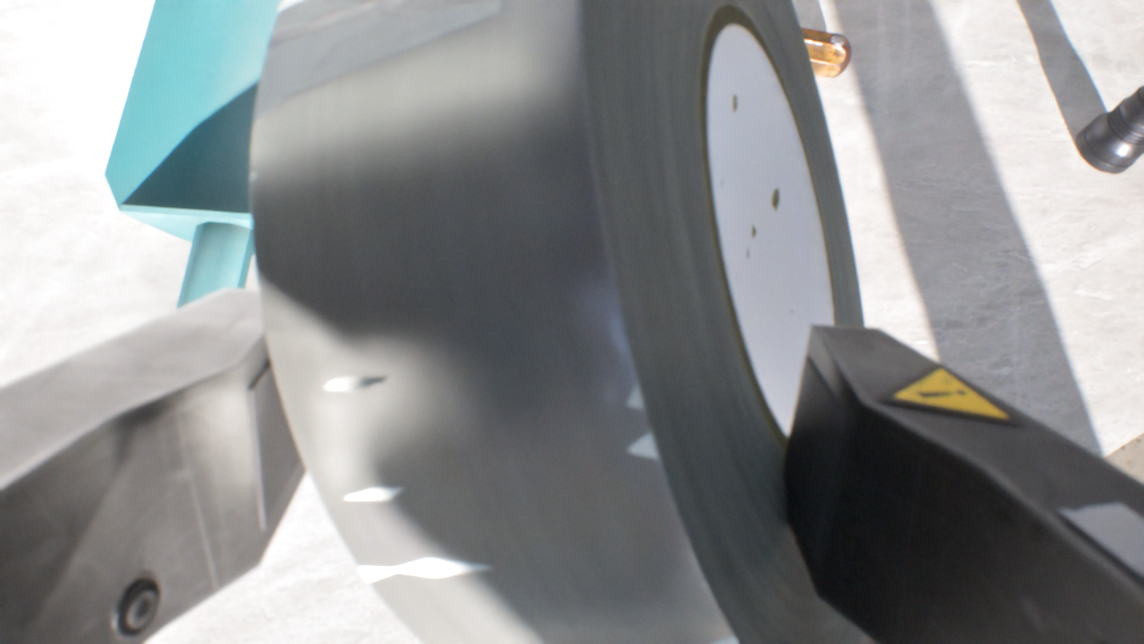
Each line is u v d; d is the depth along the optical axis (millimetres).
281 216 90
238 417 86
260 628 346
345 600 355
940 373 93
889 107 525
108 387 78
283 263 90
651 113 87
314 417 91
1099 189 517
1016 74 554
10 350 384
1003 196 504
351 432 90
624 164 79
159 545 82
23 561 66
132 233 419
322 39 93
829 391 96
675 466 78
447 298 81
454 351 81
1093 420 442
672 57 96
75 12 476
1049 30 579
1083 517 68
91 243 413
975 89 542
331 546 364
